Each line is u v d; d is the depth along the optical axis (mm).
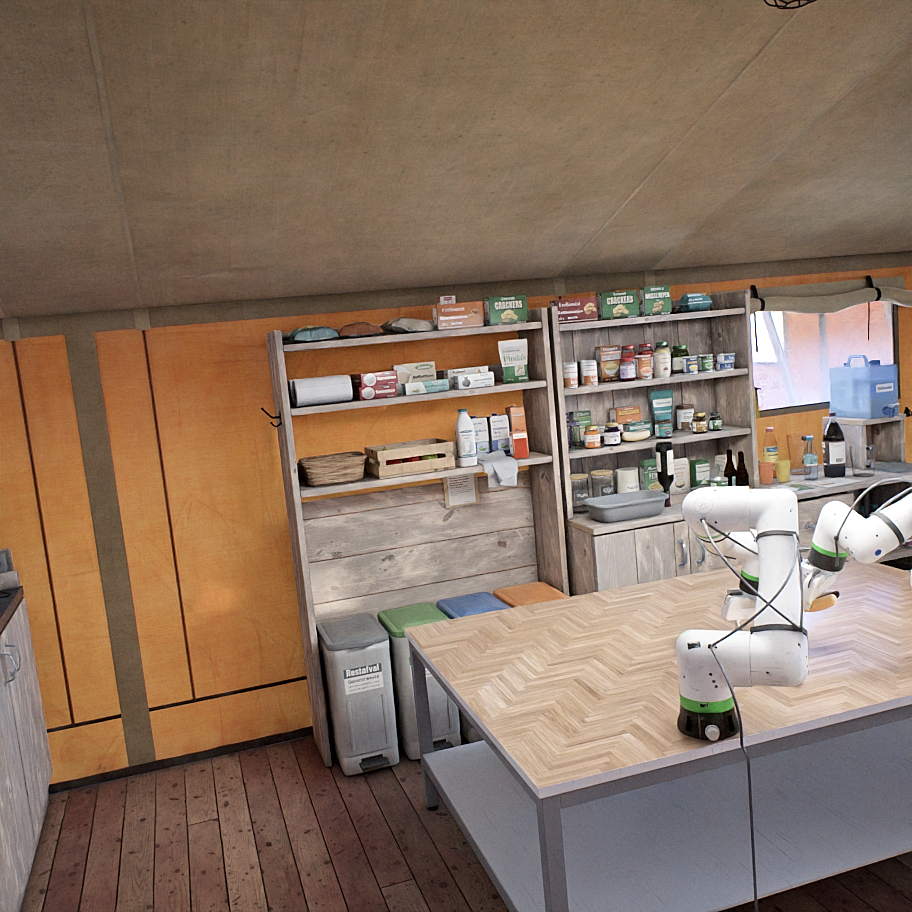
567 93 2663
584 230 3730
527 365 4063
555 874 2064
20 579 3605
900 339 4903
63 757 3724
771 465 4331
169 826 3370
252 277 3538
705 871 2418
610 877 2431
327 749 3719
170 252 3213
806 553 3739
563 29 2362
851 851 2445
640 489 4295
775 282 4611
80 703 3721
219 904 2854
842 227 4262
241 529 3870
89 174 2632
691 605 3203
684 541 3886
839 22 2602
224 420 3802
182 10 2035
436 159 2878
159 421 3716
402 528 4026
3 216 2761
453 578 4128
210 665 3880
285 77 2341
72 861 3191
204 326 3737
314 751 3889
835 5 2519
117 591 3725
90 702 3734
